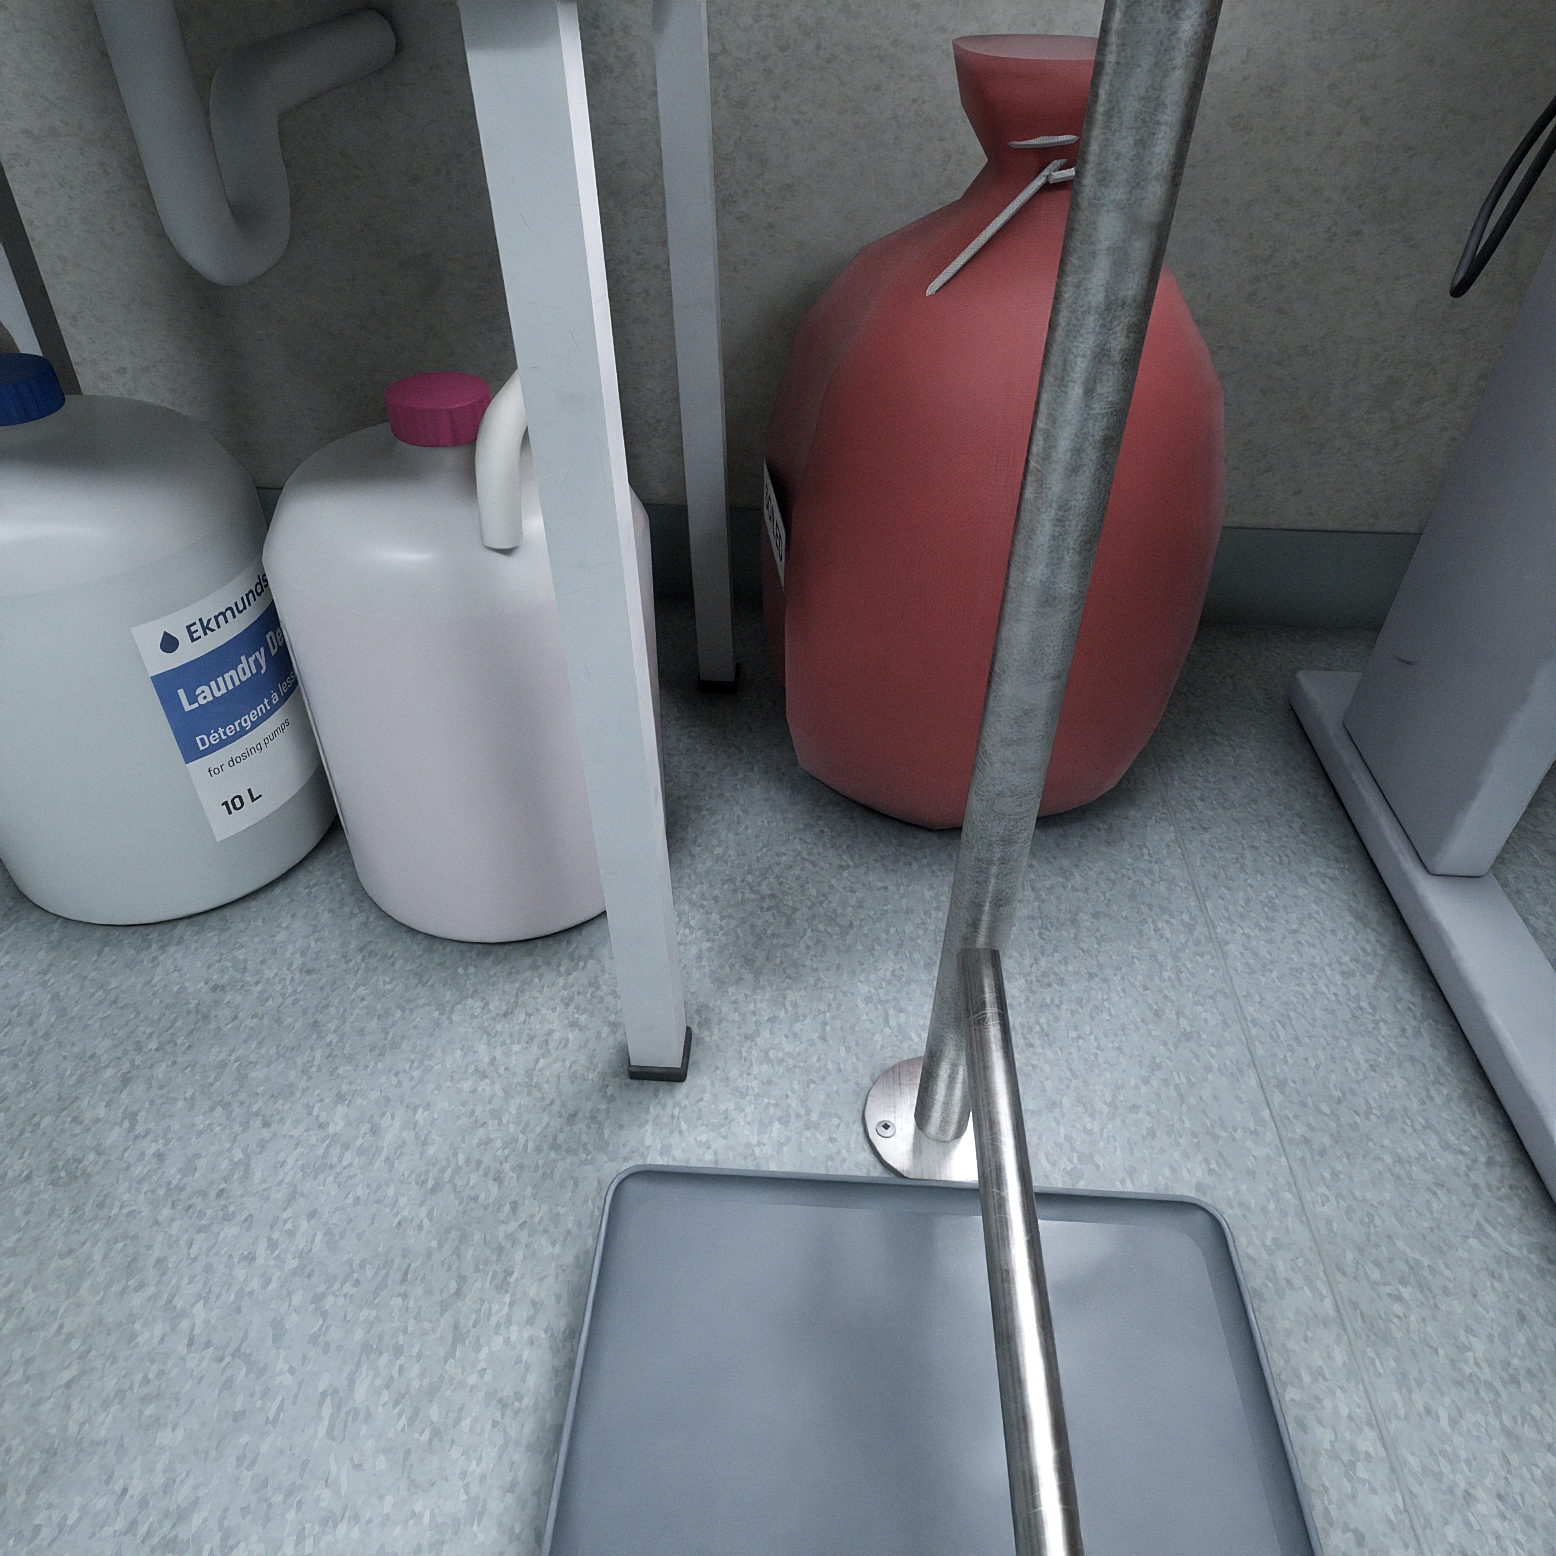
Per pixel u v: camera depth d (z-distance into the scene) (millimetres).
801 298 933
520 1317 570
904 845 847
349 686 634
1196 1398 518
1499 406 718
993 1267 424
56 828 705
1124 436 647
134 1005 718
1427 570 791
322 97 859
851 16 810
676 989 648
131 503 632
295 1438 526
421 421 614
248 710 726
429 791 670
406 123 867
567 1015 717
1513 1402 550
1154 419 648
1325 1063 701
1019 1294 411
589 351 404
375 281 943
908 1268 562
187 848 738
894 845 847
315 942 761
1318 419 976
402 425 619
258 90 642
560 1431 530
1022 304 634
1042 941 774
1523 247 884
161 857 734
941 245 666
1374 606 1085
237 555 689
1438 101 826
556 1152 642
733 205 892
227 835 751
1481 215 586
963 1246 572
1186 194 871
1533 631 673
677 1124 657
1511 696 691
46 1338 559
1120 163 327
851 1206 587
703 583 928
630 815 546
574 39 362
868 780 804
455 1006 721
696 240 761
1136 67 313
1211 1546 474
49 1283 580
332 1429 529
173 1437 526
